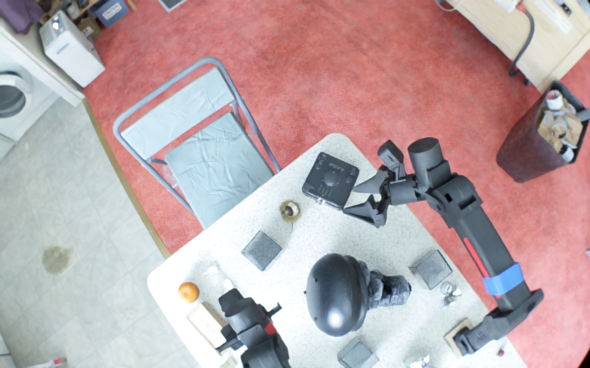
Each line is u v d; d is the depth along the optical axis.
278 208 0.960
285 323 0.872
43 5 1.633
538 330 1.364
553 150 1.146
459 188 0.523
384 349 0.823
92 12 2.000
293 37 1.984
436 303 0.840
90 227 1.794
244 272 0.921
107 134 1.948
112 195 1.831
